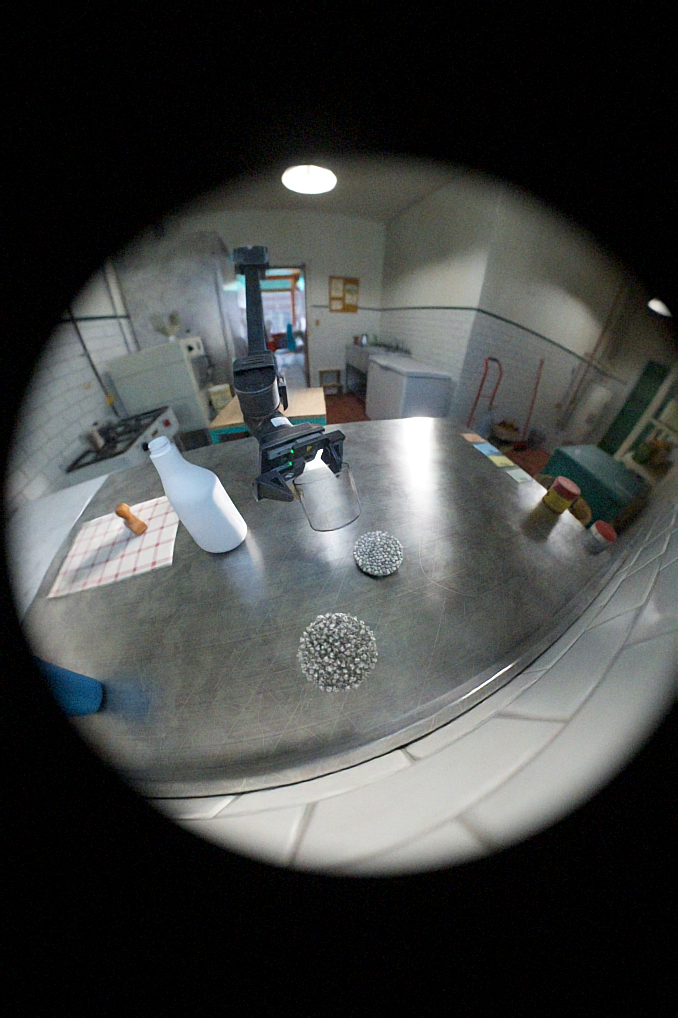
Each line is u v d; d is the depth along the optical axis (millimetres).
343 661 213
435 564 336
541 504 466
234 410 755
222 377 1511
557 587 307
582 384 2459
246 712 177
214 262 877
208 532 273
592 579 305
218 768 122
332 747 149
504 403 2313
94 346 638
